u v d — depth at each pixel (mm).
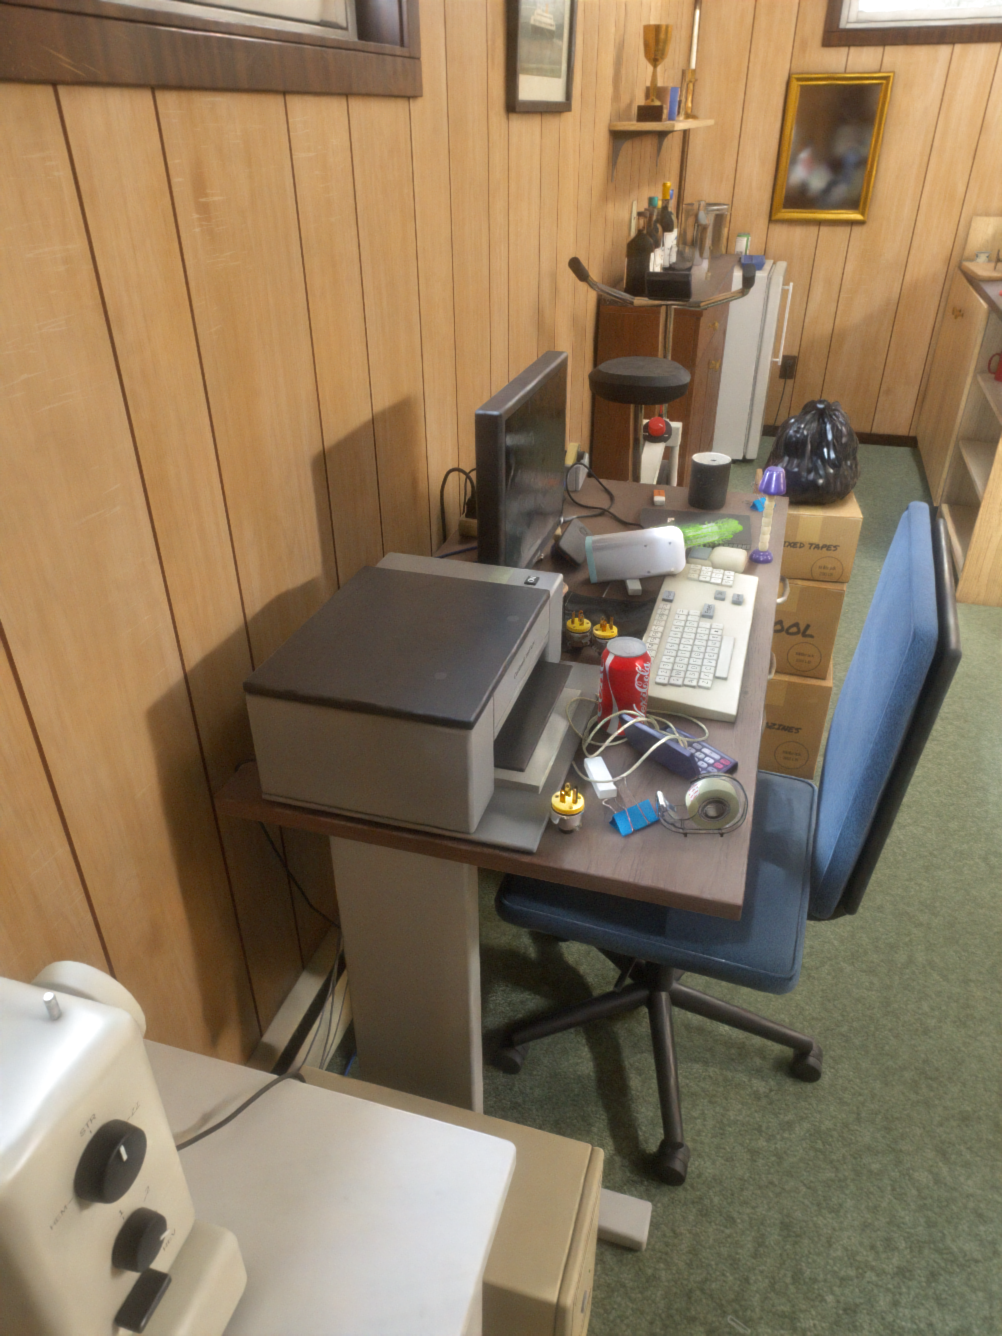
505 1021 1711
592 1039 1679
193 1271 585
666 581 1526
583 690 1263
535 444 1361
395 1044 1296
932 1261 1363
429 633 1084
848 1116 1554
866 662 1243
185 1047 1247
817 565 2102
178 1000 1212
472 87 1720
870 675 1126
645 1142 1513
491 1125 1130
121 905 1064
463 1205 691
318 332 1302
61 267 841
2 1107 454
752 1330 1285
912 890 2003
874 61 3937
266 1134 738
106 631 968
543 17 2028
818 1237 1390
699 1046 1667
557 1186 1067
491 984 1783
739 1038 1682
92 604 942
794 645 2189
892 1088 1599
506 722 1121
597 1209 1119
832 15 3892
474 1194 698
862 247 4279
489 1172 712
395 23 1404
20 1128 445
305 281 1250
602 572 1548
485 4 1722
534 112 2097
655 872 977
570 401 2877
